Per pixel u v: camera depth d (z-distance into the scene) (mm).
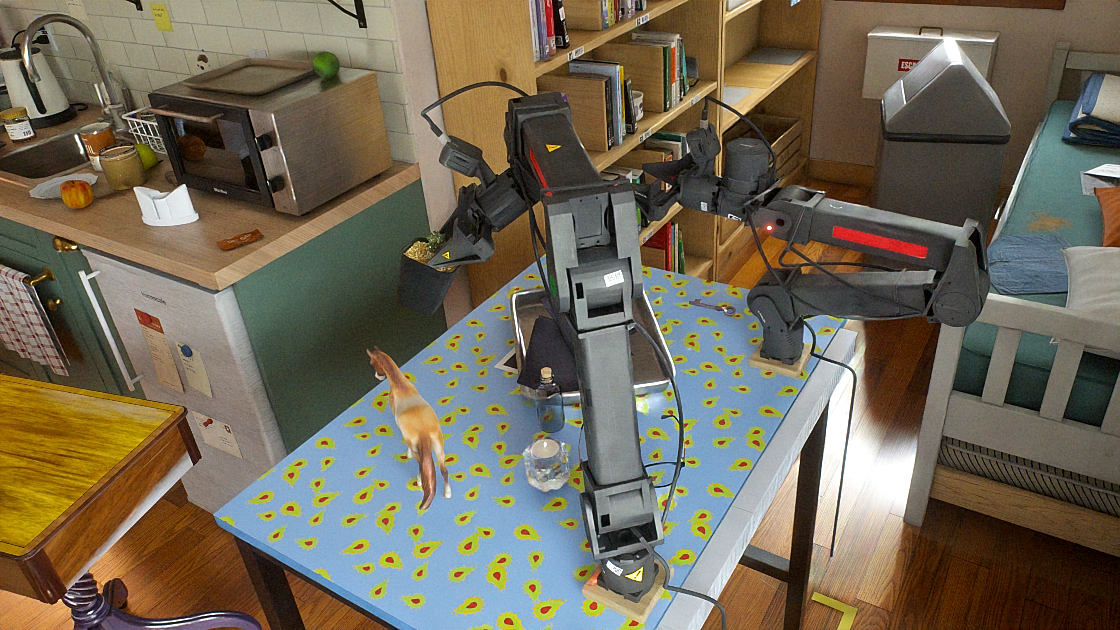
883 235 1093
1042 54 3207
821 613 1895
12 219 2050
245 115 1718
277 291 1773
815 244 3399
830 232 1132
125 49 2511
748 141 1180
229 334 1725
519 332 1420
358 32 1947
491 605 952
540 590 965
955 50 2682
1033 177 2573
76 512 1338
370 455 1194
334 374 1977
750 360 1296
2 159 2355
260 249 1711
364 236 1958
